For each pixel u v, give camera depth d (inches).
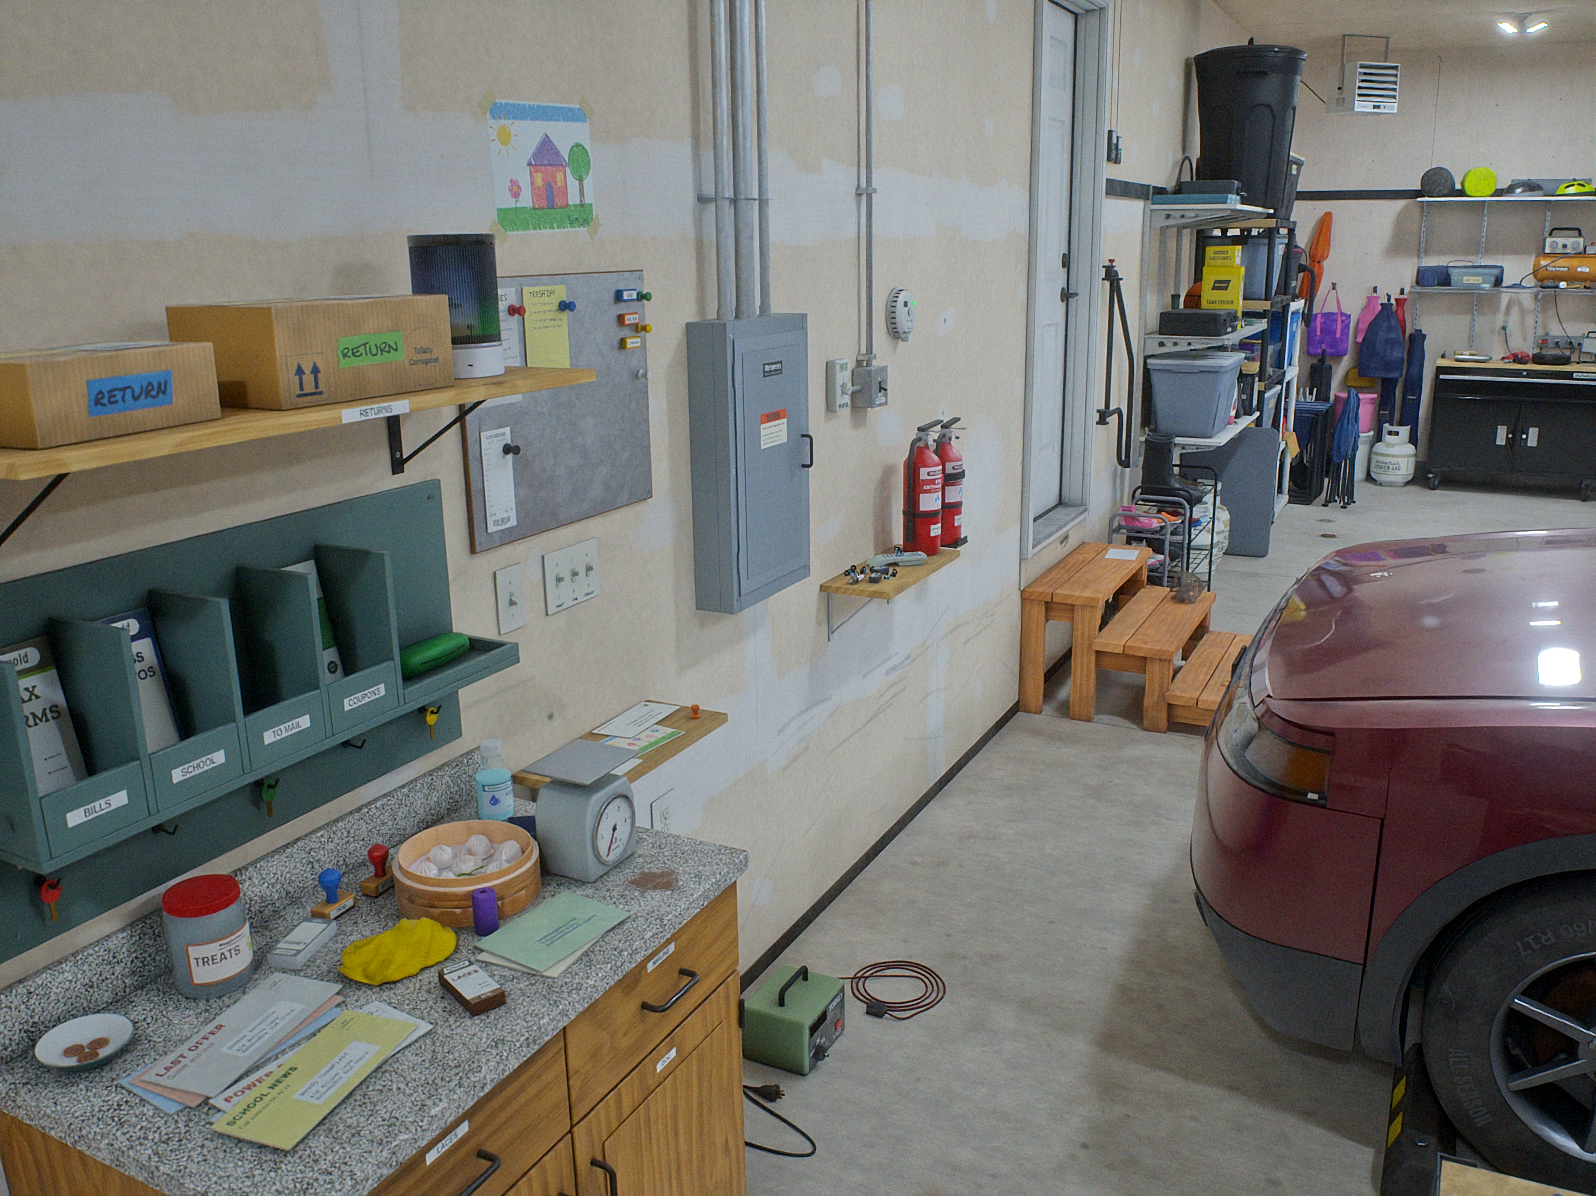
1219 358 251.34
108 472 61.22
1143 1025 120.88
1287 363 338.15
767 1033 114.92
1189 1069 114.17
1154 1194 98.98
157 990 64.67
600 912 71.59
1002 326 176.71
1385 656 106.82
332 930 69.77
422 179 77.54
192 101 62.93
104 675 57.59
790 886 135.10
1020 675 201.23
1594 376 347.42
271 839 72.62
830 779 141.31
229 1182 51.02
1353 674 104.93
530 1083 62.51
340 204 72.12
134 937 64.23
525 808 85.81
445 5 77.51
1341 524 331.58
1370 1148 103.26
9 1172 59.27
